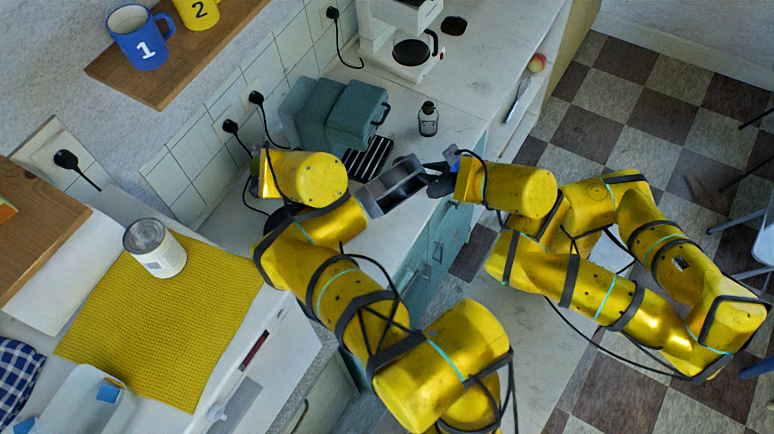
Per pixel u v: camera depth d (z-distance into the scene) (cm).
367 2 167.8
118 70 106.4
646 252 113.4
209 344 98.5
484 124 174.8
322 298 82.5
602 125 283.5
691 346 100.4
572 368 147.2
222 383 95.4
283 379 122.9
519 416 141.9
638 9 294.1
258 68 154.7
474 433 82.7
